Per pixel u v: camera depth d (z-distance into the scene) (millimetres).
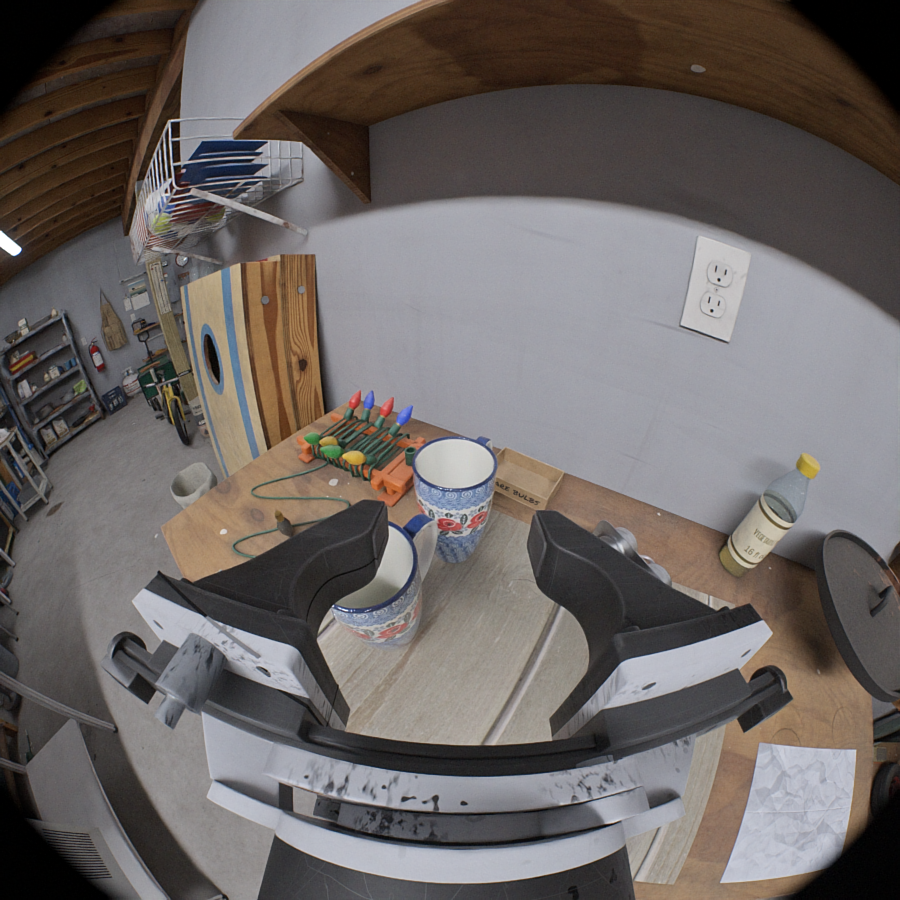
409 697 236
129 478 1662
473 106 247
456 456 344
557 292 359
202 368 743
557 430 473
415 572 201
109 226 1778
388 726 210
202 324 628
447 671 259
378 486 434
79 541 1095
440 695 238
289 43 217
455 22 92
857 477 184
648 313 307
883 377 119
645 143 188
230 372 600
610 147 213
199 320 635
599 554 83
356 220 449
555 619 301
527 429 504
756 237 176
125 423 2413
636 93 149
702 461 352
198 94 366
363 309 558
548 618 302
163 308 1845
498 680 250
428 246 416
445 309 466
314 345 643
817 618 204
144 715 530
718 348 273
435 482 357
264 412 589
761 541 260
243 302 457
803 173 91
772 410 256
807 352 194
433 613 312
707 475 355
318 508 437
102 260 1936
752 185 144
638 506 434
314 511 432
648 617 57
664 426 366
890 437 128
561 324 381
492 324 438
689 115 135
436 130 291
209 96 364
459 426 586
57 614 655
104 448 2002
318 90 183
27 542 893
